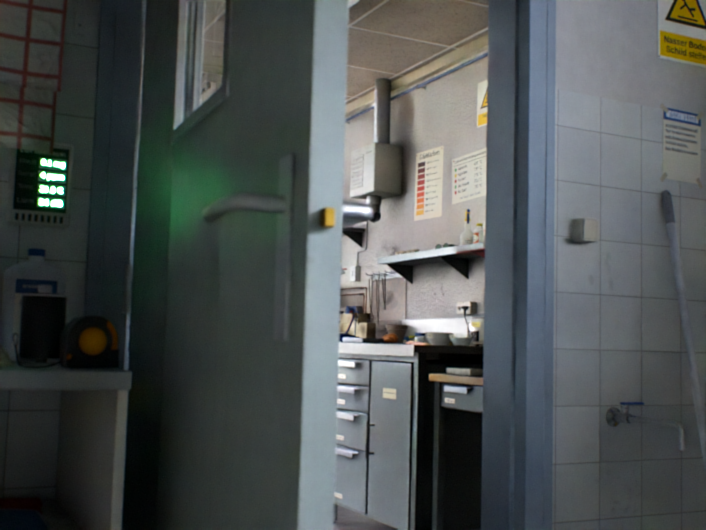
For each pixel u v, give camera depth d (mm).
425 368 3847
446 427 3921
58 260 1820
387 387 4040
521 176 2383
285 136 1015
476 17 4462
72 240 1835
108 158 1868
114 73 1885
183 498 1348
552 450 2330
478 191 4710
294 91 996
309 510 911
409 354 3854
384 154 5397
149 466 1587
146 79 1854
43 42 1730
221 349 1205
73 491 1610
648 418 2321
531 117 2373
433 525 3738
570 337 2397
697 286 2621
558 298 2388
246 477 1070
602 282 2460
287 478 941
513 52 2427
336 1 965
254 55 1148
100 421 1441
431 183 5139
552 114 2406
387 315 5494
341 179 952
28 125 1751
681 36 2658
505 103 2445
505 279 2393
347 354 4450
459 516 3920
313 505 913
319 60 952
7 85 1741
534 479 2298
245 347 1106
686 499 2545
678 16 2659
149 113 1799
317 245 936
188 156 1458
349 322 5415
